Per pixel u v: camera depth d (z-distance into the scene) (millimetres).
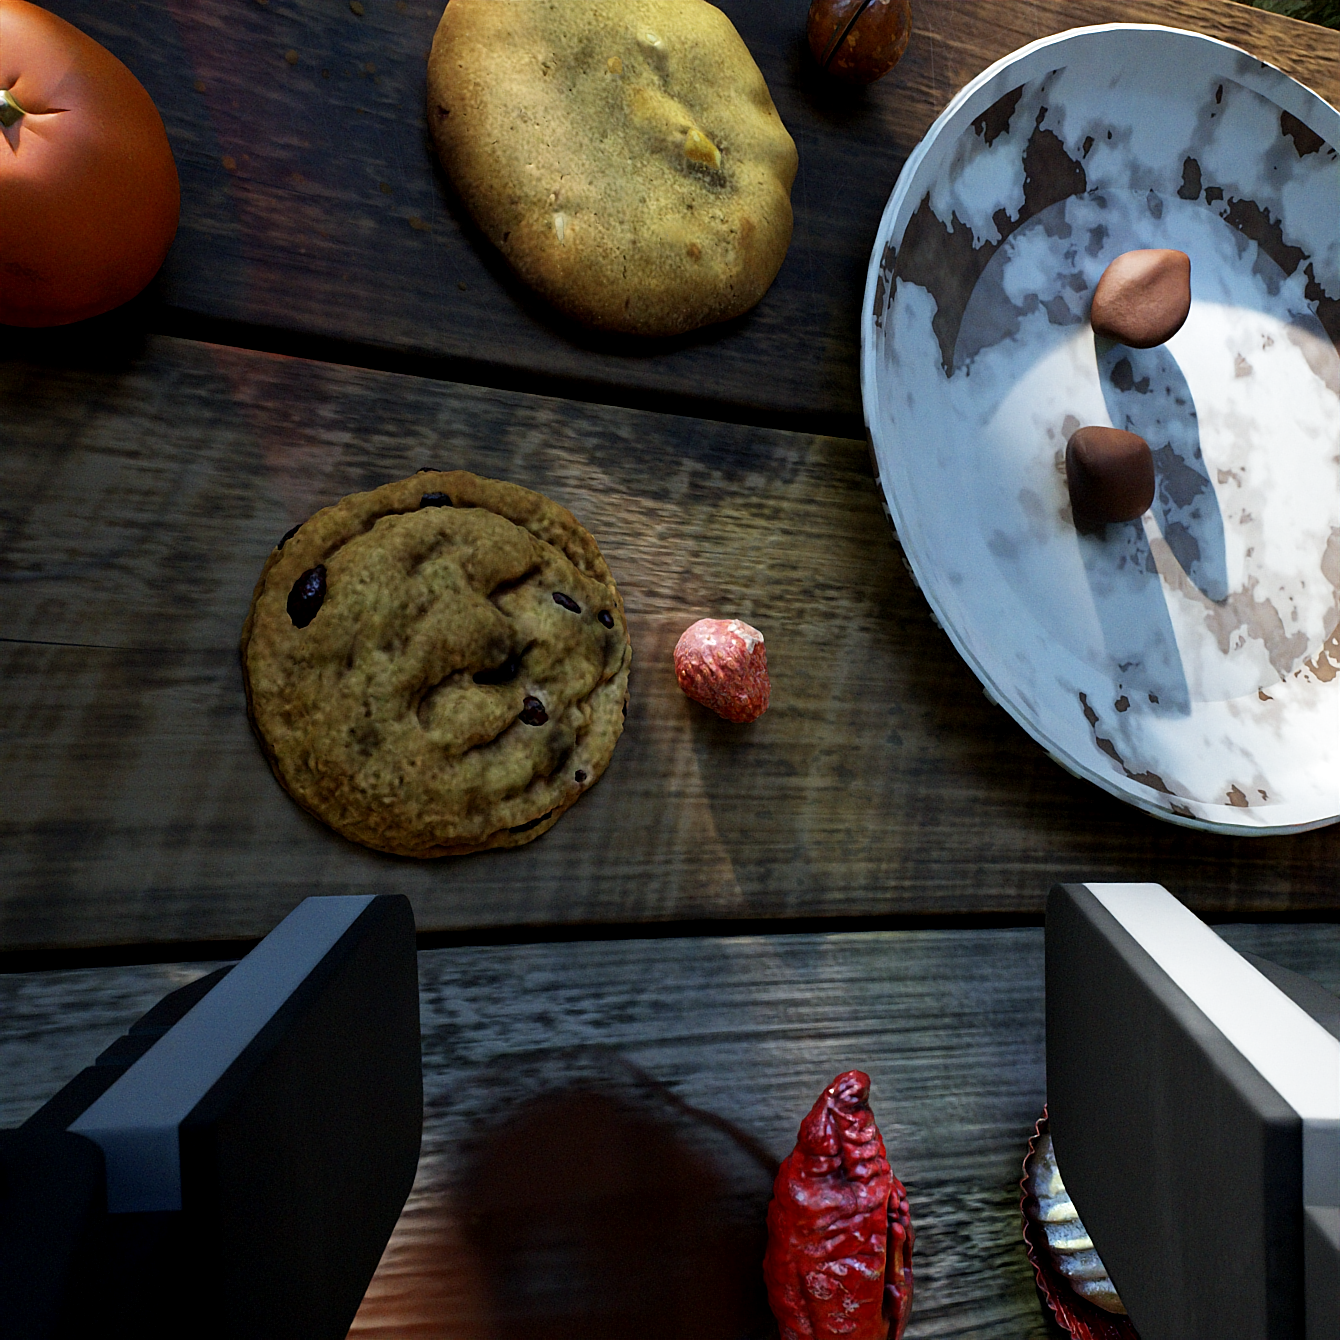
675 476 301
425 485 266
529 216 284
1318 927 359
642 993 278
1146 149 367
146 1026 83
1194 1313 70
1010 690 308
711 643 280
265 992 77
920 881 311
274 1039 70
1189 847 345
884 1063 299
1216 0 398
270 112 276
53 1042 233
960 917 473
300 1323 73
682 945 283
